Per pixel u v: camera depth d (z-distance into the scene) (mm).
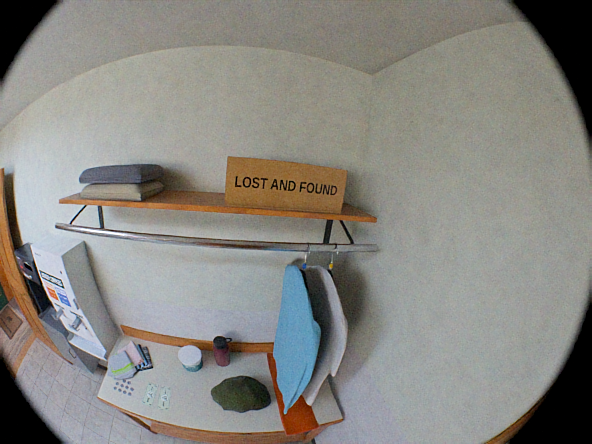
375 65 597
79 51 234
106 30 225
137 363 683
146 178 519
